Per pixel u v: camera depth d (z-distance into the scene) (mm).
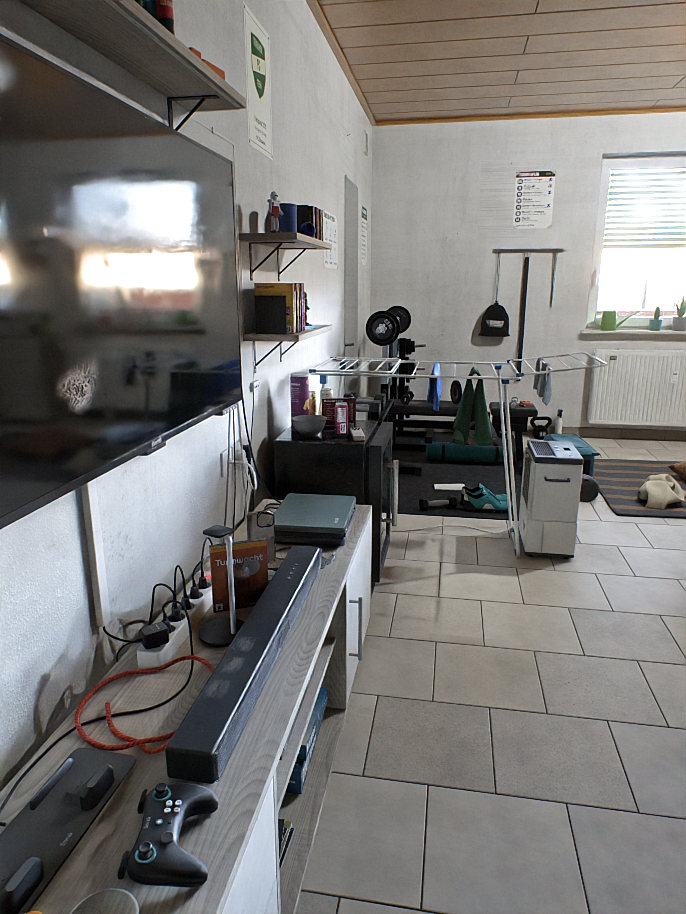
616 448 4970
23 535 1082
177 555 1710
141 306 1226
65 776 987
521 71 3792
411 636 2315
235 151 2011
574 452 2920
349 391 4437
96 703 1171
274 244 2288
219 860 851
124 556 1427
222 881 821
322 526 1863
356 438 2389
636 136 4694
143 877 791
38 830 889
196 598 1481
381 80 3954
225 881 821
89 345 1057
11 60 846
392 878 1371
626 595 2618
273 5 2336
